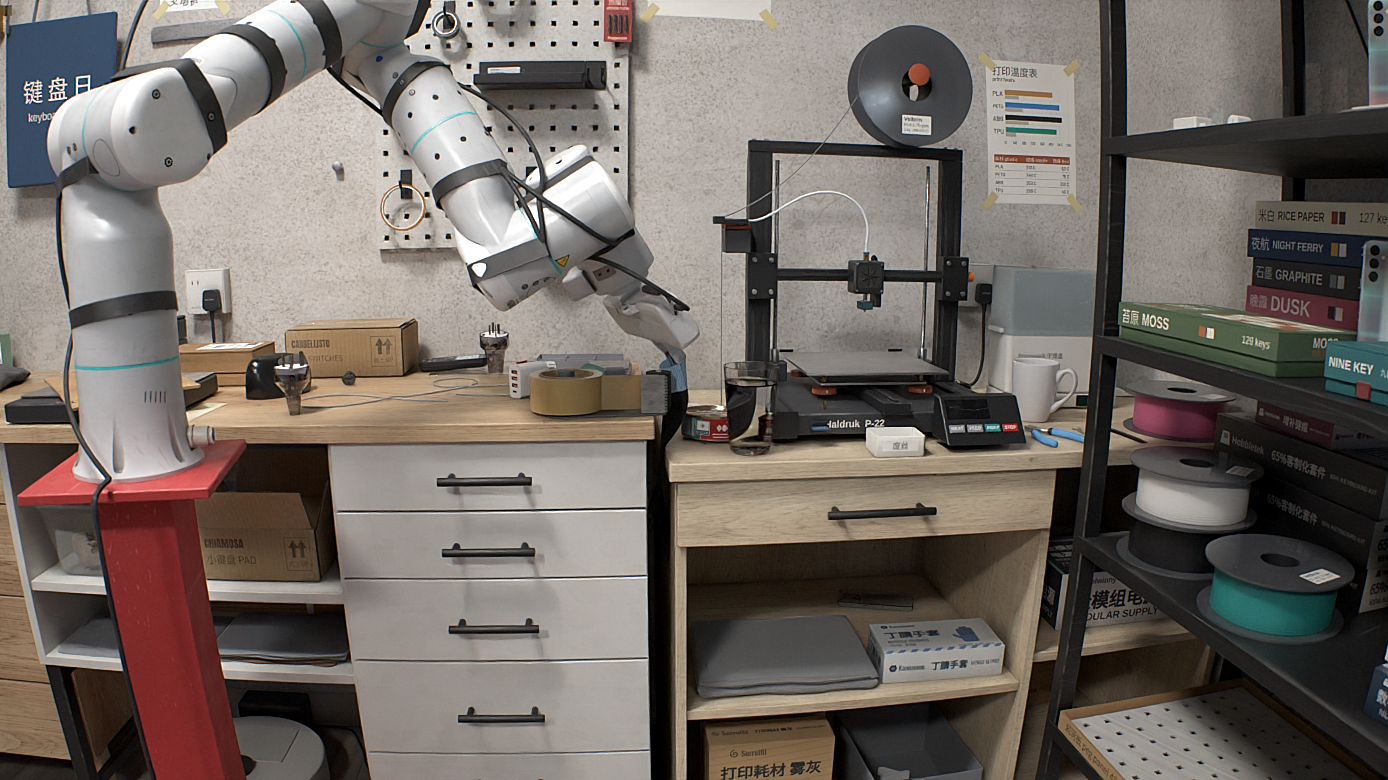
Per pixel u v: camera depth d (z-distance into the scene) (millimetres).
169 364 883
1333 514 992
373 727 1262
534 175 1174
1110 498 1823
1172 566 1120
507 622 1255
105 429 836
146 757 825
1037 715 1823
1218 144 922
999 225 1807
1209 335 991
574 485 1229
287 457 1423
